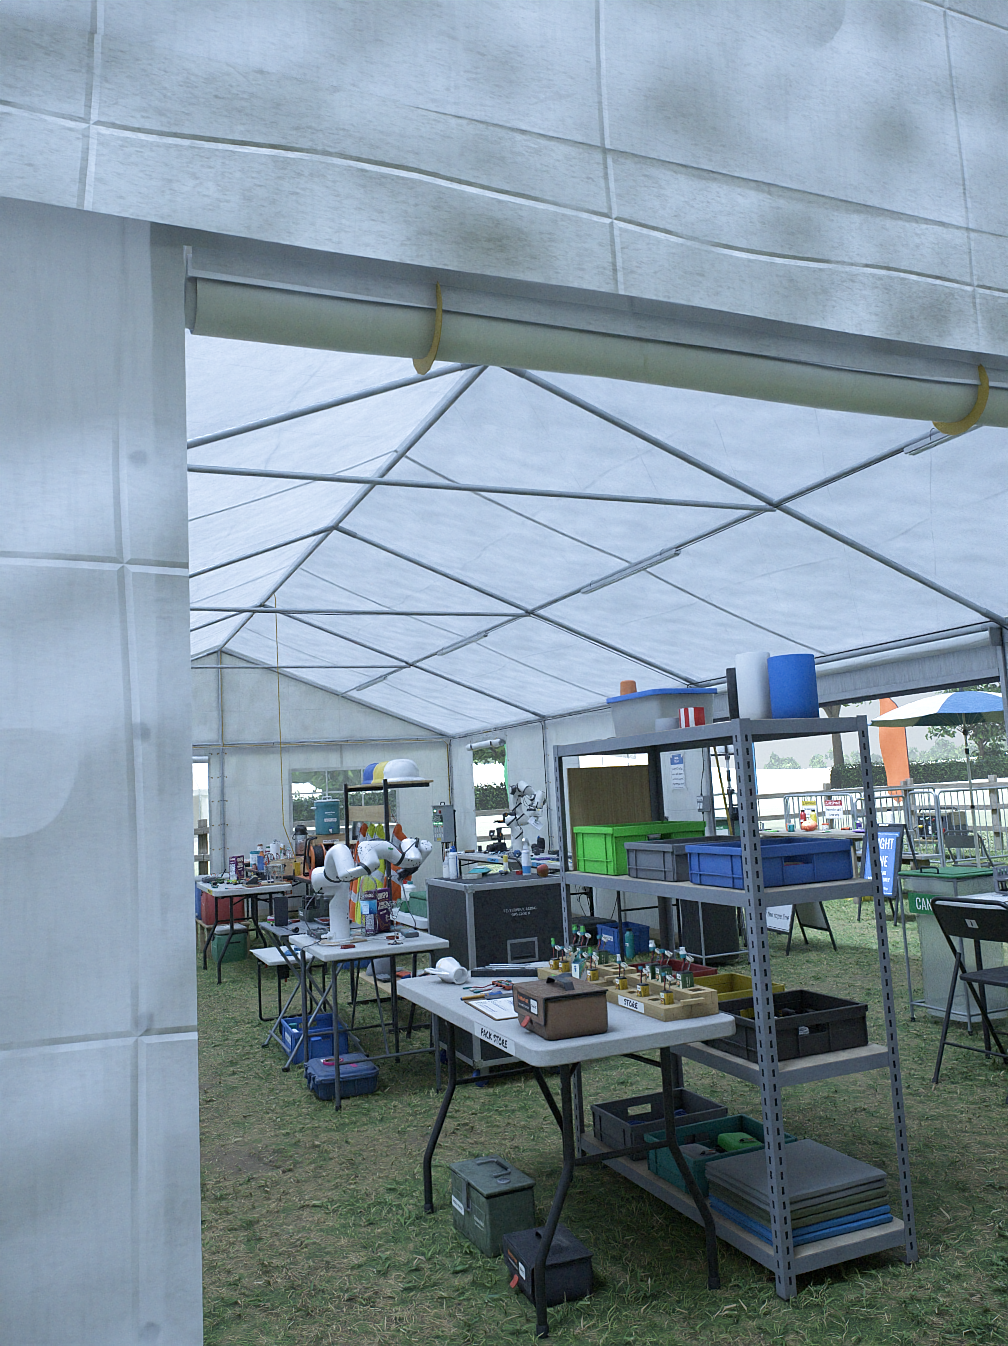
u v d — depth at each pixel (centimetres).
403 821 1354.6
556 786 400.5
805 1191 287.7
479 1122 438.0
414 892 588.1
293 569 868.7
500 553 709.3
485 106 128.2
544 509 617.8
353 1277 301.7
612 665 880.1
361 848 480.4
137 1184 101.2
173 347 113.2
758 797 1759.4
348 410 478.2
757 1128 352.8
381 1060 550.9
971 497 470.3
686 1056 317.8
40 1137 98.5
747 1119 358.0
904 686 638.7
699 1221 311.5
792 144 147.0
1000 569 526.9
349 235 119.3
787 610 654.1
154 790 106.5
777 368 148.0
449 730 1381.0
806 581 606.8
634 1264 296.9
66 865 102.5
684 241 137.4
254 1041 611.3
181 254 114.9
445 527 693.9
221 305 117.8
